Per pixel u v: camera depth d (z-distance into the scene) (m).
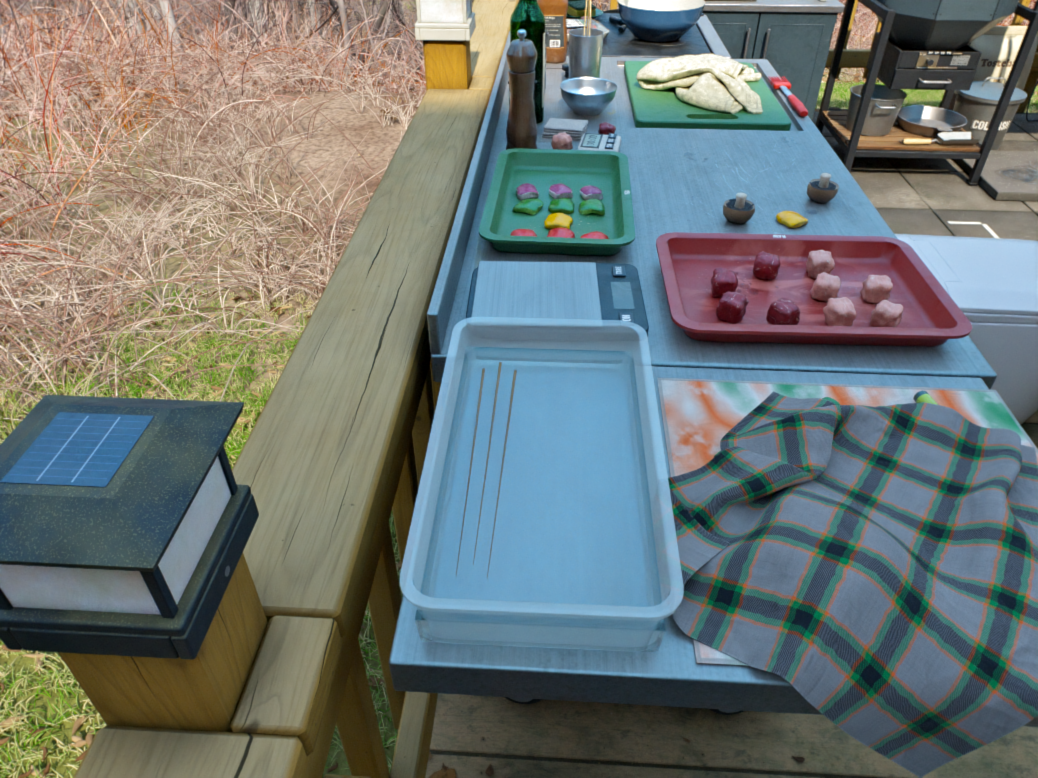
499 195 1.106
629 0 2.153
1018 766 1.363
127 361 2.930
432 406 1.296
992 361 1.819
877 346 0.845
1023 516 0.642
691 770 1.358
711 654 0.540
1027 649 0.534
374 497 0.671
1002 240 1.964
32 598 0.413
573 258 1.007
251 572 0.598
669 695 0.542
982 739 0.535
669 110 1.467
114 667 0.460
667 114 1.448
